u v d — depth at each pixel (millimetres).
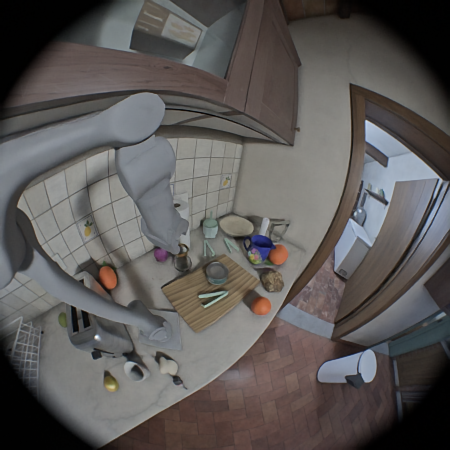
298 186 654
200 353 245
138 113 58
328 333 788
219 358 238
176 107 151
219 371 189
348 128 271
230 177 827
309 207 654
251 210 920
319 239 668
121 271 420
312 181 587
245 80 139
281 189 729
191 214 711
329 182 520
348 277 1489
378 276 518
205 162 612
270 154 680
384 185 855
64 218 121
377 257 713
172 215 219
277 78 178
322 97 252
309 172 578
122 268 436
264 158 715
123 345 125
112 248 378
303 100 352
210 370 188
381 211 1007
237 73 112
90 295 74
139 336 214
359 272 1120
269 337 925
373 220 1329
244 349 276
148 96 51
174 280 477
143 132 80
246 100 191
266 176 757
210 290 457
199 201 715
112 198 317
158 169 126
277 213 804
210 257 621
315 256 700
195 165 575
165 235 228
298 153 571
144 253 547
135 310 191
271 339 901
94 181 216
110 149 216
